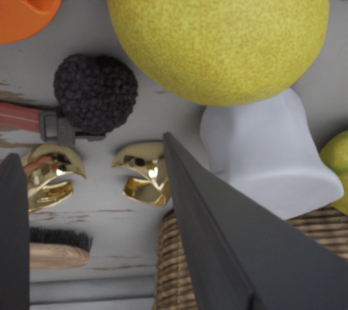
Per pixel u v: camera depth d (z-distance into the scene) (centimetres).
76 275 54.3
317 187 17.7
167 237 33.9
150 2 10.0
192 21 9.9
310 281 5.8
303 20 10.6
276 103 19.0
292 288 5.7
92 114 17.4
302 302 5.5
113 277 57.7
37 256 36.3
